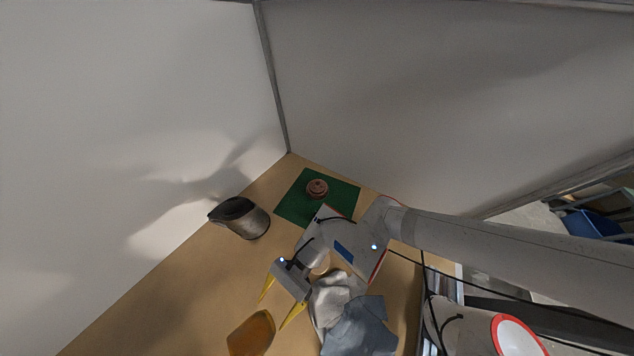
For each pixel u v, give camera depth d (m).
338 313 0.430
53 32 0.204
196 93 0.410
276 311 0.446
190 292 0.466
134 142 0.340
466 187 0.490
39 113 0.221
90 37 0.233
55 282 0.307
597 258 0.107
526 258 0.135
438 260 0.560
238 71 0.485
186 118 0.414
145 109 0.333
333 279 0.498
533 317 0.345
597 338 0.248
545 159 0.328
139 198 0.392
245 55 0.481
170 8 0.298
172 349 0.377
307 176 0.836
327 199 0.735
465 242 0.176
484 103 0.325
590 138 0.267
